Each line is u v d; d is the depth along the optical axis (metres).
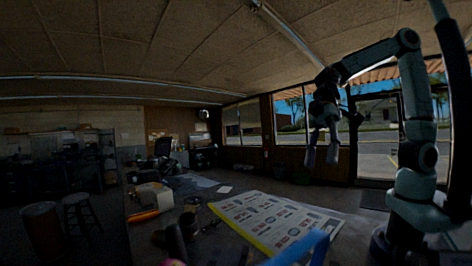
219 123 6.351
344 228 0.409
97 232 1.644
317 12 1.162
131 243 0.412
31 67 1.234
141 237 0.451
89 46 1.329
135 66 2.086
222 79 3.127
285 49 1.948
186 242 0.436
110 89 2.836
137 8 1.014
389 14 0.925
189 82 3.141
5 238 0.862
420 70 0.196
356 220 0.432
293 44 1.805
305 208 0.594
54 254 0.965
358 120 0.243
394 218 0.244
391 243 0.230
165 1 1.009
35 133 2.487
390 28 1.118
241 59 2.267
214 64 2.388
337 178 2.940
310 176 3.464
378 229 0.305
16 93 1.669
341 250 0.320
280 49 1.954
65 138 3.163
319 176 3.280
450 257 0.080
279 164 3.905
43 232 0.934
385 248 0.234
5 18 0.442
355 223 0.417
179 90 3.623
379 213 1.590
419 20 0.817
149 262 0.339
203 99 4.802
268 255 0.360
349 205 2.024
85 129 3.431
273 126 4.328
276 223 0.509
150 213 0.585
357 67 0.269
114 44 1.435
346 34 1.440
